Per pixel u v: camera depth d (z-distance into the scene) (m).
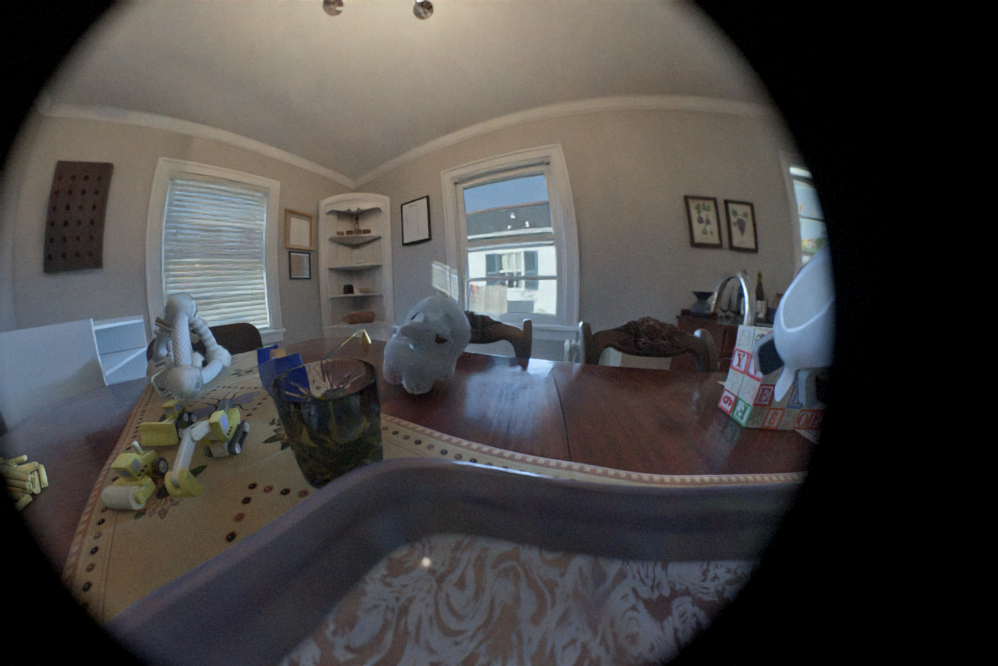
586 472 0.101
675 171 0.434
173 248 0.877
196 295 0.996
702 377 0.135
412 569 0.059
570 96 0.641
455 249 1.531
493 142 1.162
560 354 1.172
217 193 0.992
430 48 0.534
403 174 1.709
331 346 0.597
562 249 1.072
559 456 0.129
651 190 0.591
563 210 0.996
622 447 0.109
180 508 0.063
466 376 0.338
